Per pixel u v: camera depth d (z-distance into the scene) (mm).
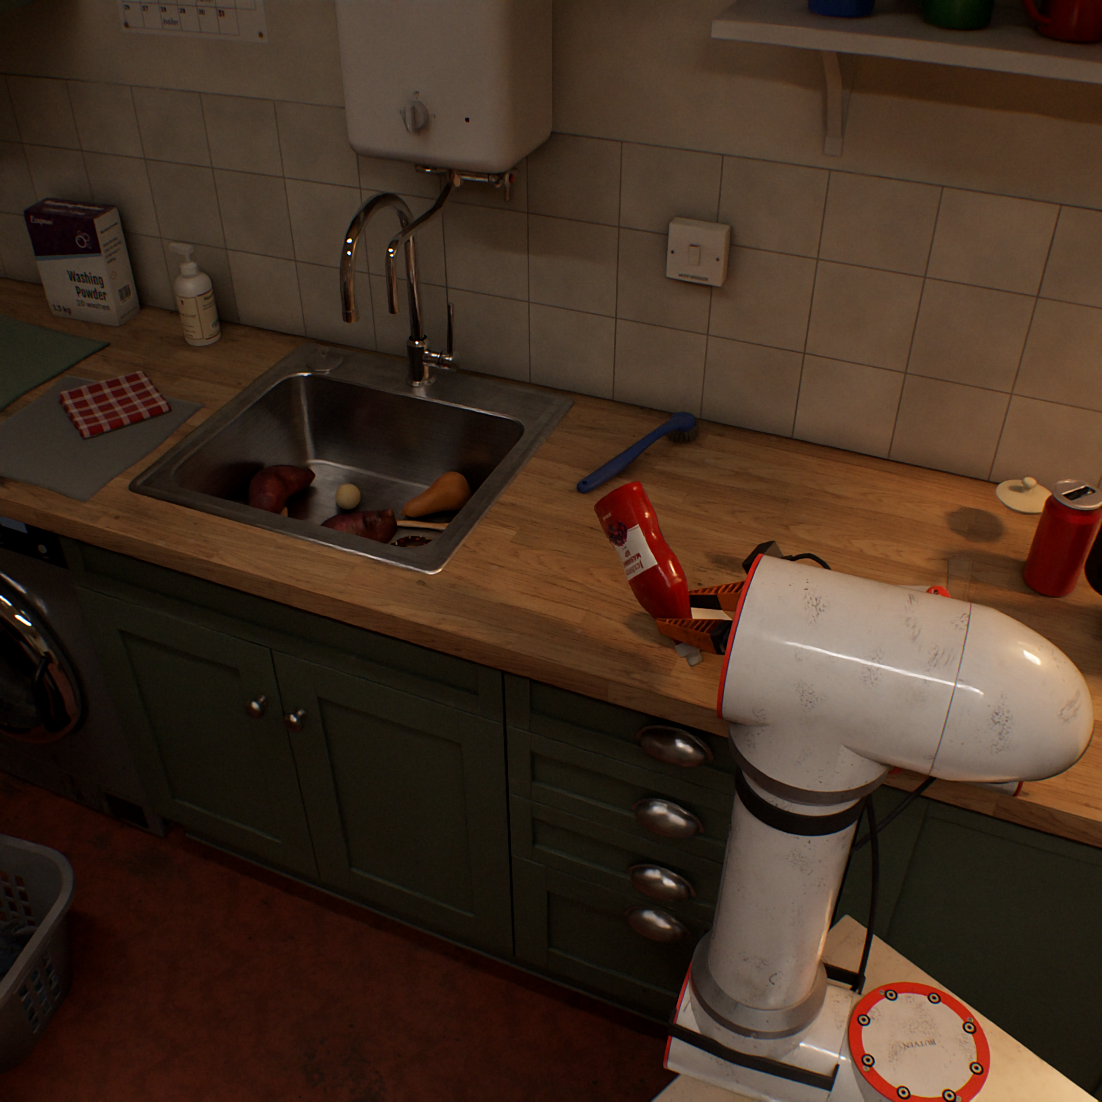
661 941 1750
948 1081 904
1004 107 1402
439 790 1758
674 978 1796
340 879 2036
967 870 1394
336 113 1793
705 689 1371
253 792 2000
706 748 1444
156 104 1924
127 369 2017
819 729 730
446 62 1466
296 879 2240
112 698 2063
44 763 2349
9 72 2027
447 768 1716
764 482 1708
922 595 734
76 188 2113
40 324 2168
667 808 1535
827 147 1519
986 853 1365
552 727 1548
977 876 1393
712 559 1566
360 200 1870
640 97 1589
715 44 1504
